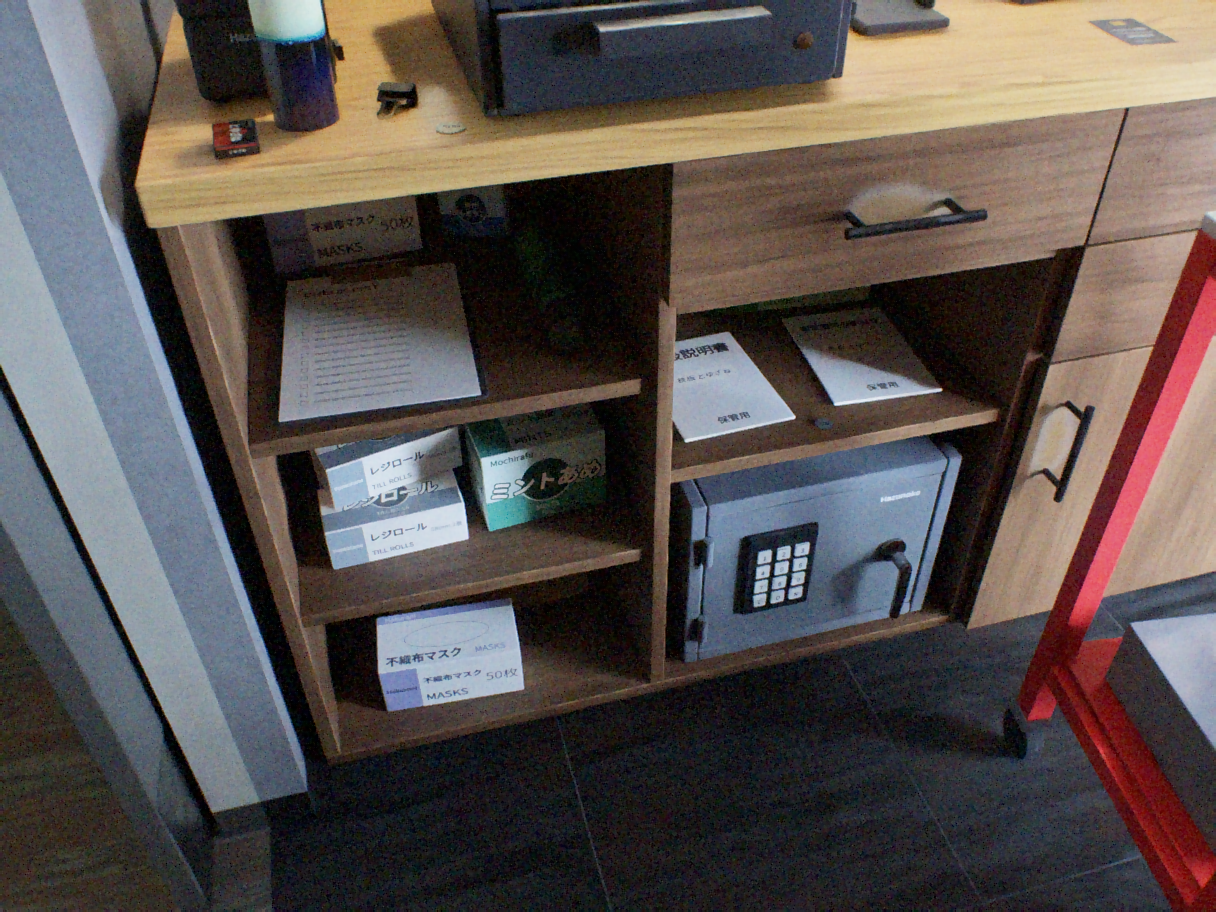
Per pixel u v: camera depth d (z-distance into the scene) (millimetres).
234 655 1146
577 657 1472
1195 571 1597
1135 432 1065
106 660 1036
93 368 889
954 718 1476
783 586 1392
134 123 1001
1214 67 1006
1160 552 1536
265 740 1248
